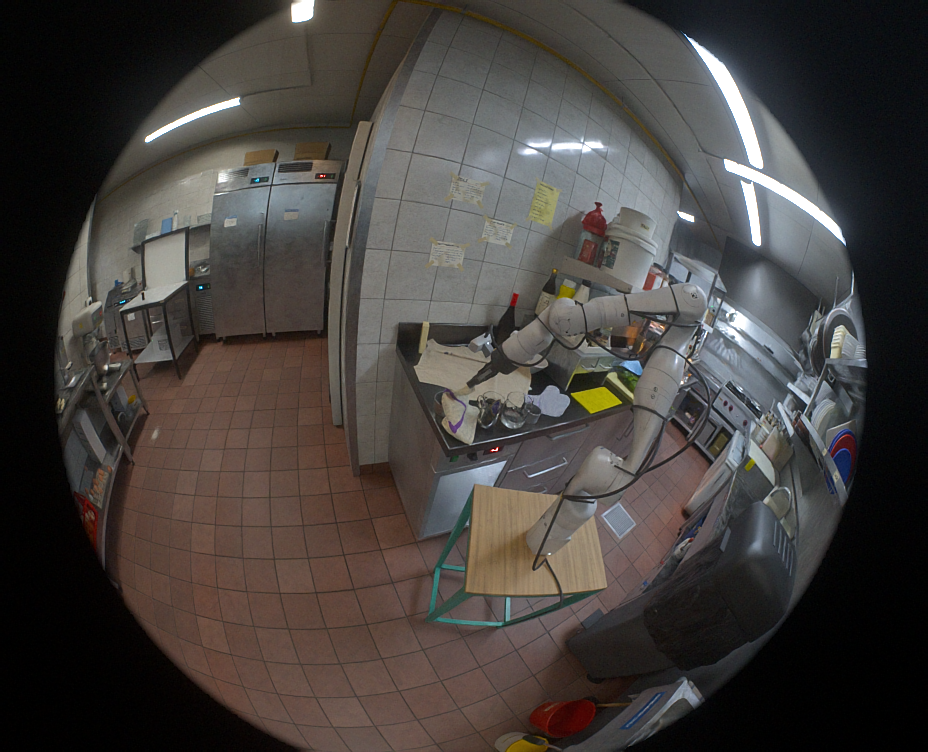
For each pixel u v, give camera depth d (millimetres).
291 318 2521
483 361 1199
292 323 2556
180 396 1471
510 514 663
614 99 696
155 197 980
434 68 509
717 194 1079
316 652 576
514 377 1156
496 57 511
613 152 980
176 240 1278
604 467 423
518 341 639
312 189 1871
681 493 1886
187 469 1040
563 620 951
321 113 1575
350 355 1130
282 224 1931
